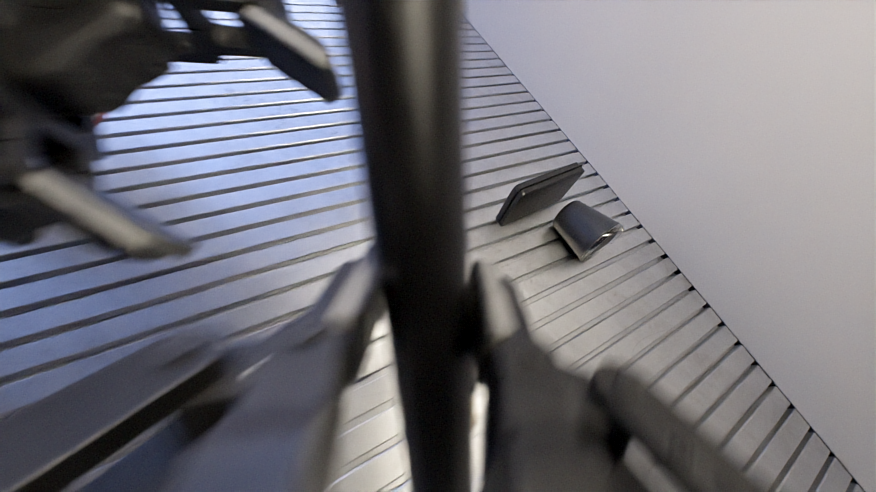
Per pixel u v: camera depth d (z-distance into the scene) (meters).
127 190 0.394
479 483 0.054
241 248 0.384
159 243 0.086
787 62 0.355
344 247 0.427
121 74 0.103
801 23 0.336
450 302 0.070
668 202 0.528
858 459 0.408
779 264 0.420
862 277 0.355
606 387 0.053
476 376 0.071
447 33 0.051
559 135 0.677
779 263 0.420
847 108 0.326
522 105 0.704
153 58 0.108
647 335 0.460
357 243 0.434
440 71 0.052
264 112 0.509
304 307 0.366
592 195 0.598
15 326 0.293
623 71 0.526
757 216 0.425
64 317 0.306
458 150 0.061
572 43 0.595
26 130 0.083
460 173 0.063
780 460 0.407
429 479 0.092
